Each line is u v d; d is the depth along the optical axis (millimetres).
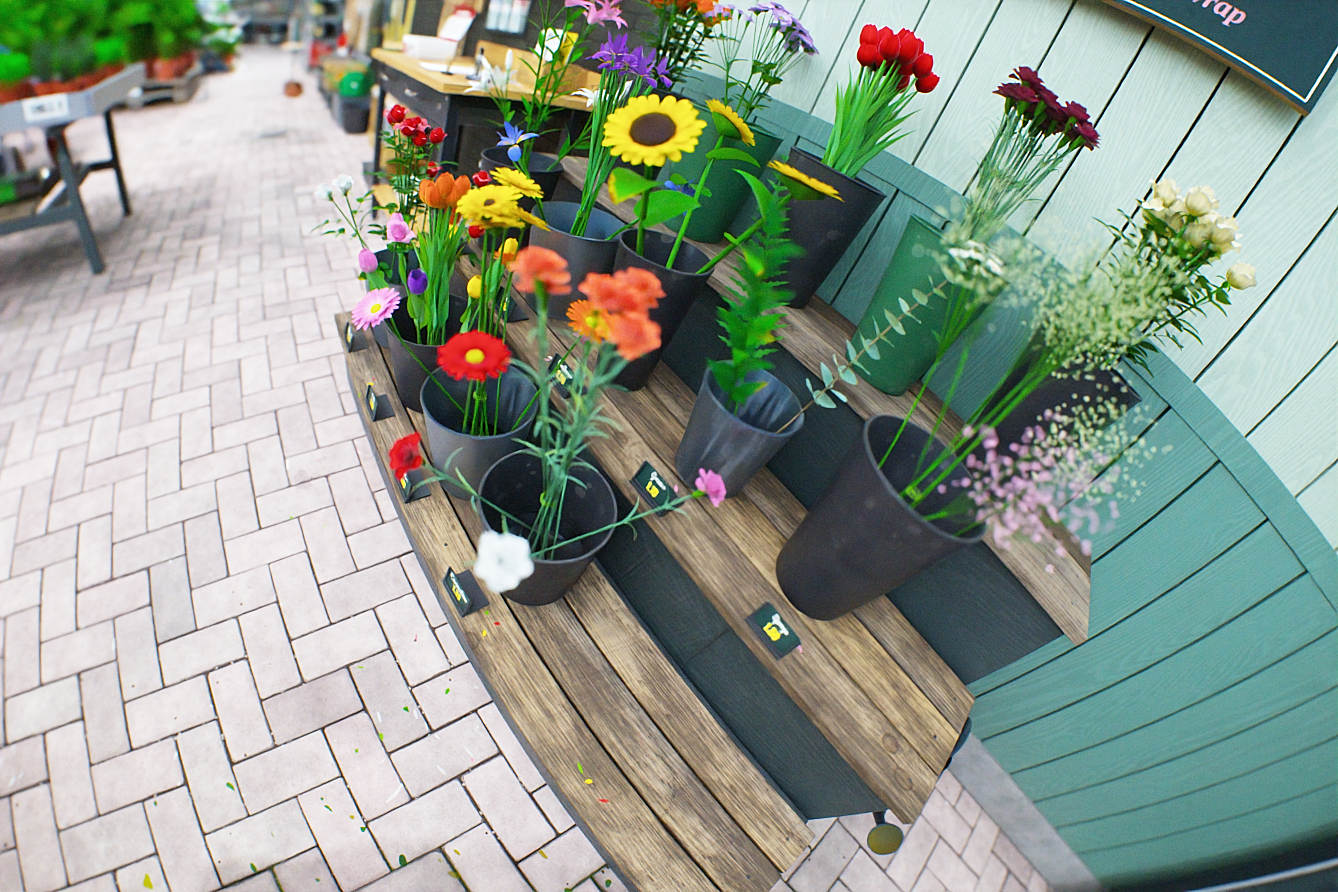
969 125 659
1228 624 469
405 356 881
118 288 1170
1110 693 665
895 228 848
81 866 288
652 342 457
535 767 797
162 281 1290
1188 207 327
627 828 573
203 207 1734
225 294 1375
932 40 636
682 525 737
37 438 706
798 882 737
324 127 3121
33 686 417
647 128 508
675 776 655
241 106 3202
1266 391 391
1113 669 661
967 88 632
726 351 934
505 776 764
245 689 666
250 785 552
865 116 636
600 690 729
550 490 674
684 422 919
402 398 999
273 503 963
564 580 720
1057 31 472
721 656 724
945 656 713
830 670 624
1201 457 498
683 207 642
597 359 918
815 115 883
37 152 1592
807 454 854
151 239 1429
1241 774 416
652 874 528
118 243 1326
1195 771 497
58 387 824
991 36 555
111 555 675
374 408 948
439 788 703
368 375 1037
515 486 806
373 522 1050
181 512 829
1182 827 500
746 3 878
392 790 665
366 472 1136
